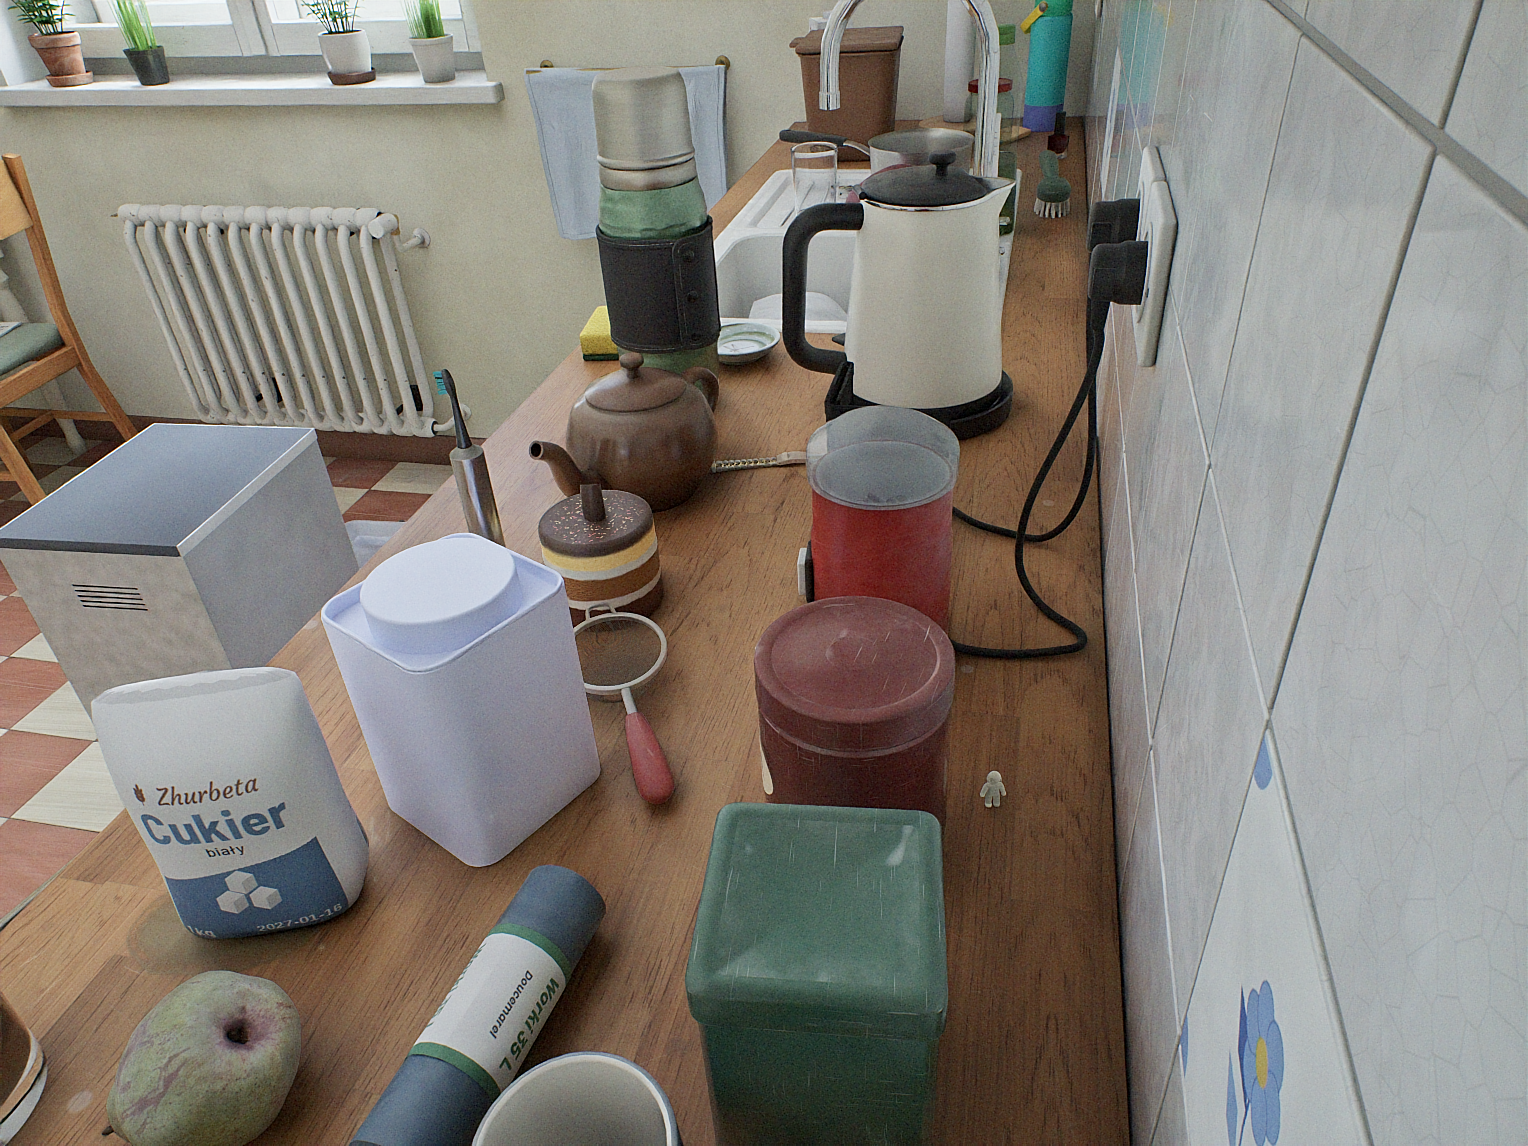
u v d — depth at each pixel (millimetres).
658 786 618
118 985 550
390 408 2739
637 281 979
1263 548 310
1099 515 882
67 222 2847
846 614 552
